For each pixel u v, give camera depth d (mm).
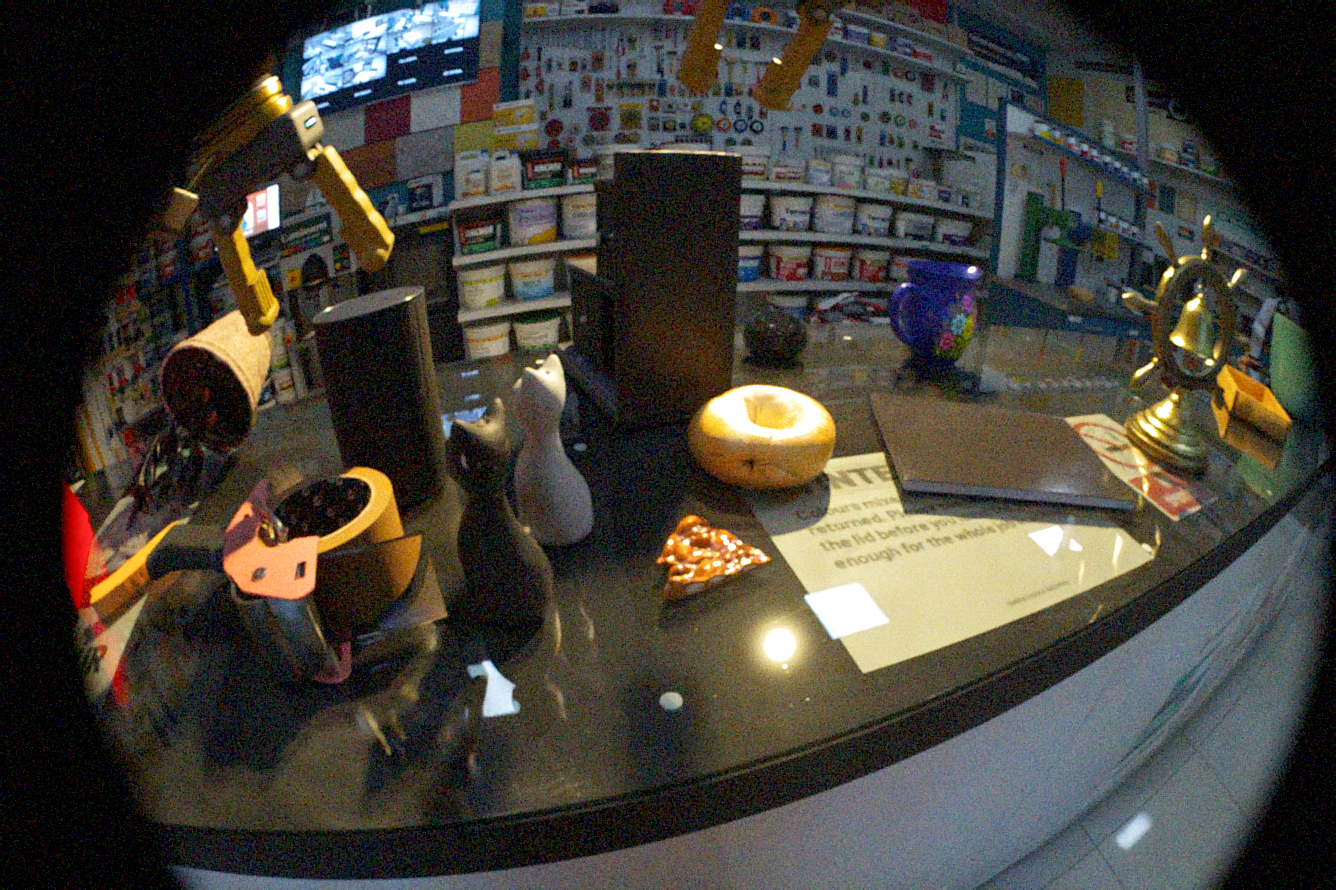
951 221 3754
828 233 3575
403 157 3259
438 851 207
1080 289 2365
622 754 249
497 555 280
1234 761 1098
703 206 414
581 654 300
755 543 382
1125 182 2348
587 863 305
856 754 260
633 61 4118
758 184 3188
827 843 403
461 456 248
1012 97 5247
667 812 235
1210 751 1164
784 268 3637
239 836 170
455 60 2889
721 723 265
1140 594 330
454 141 3341
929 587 344
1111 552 371
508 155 2741
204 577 330
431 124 3188
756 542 383
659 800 227
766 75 335
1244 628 940
